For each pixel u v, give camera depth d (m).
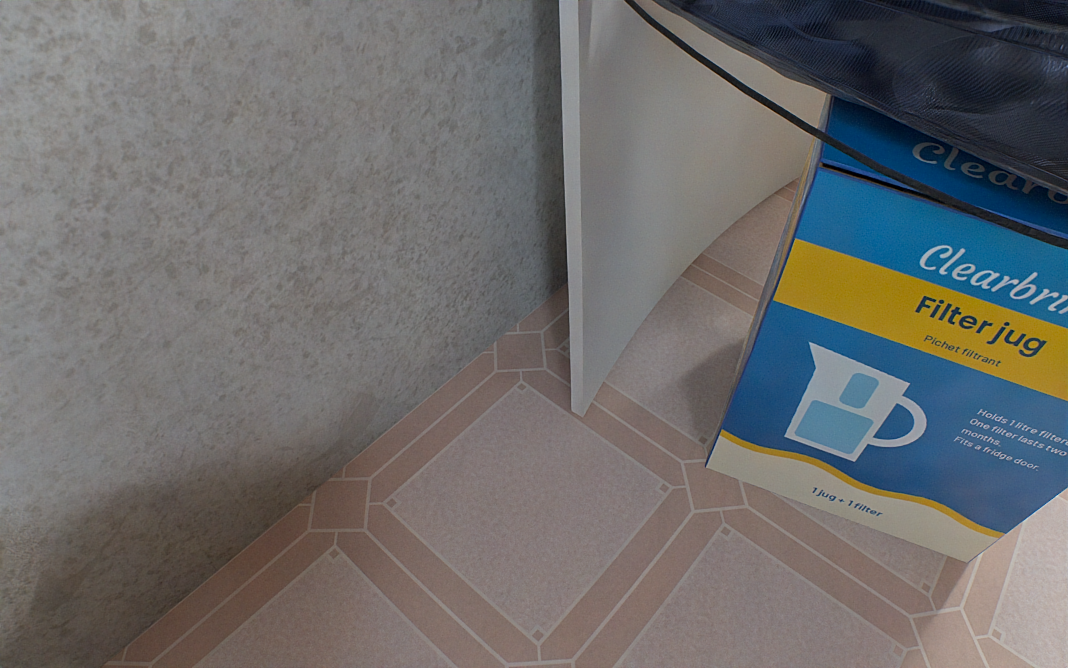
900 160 0.307
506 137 0.482
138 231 0.292
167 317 0.329
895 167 0.302
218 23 0.271
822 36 0.306
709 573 0.467
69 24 0.223
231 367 0.383
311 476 0.504
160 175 0.287
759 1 0.336
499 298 0.594
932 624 0.429
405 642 0.433
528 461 0.537
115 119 0.256
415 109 0.396
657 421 0.563
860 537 0.481
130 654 0.418
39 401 0.289
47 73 0.226
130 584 0.397
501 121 0.468
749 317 0.649
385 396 0.530
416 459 0.538
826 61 0.302
